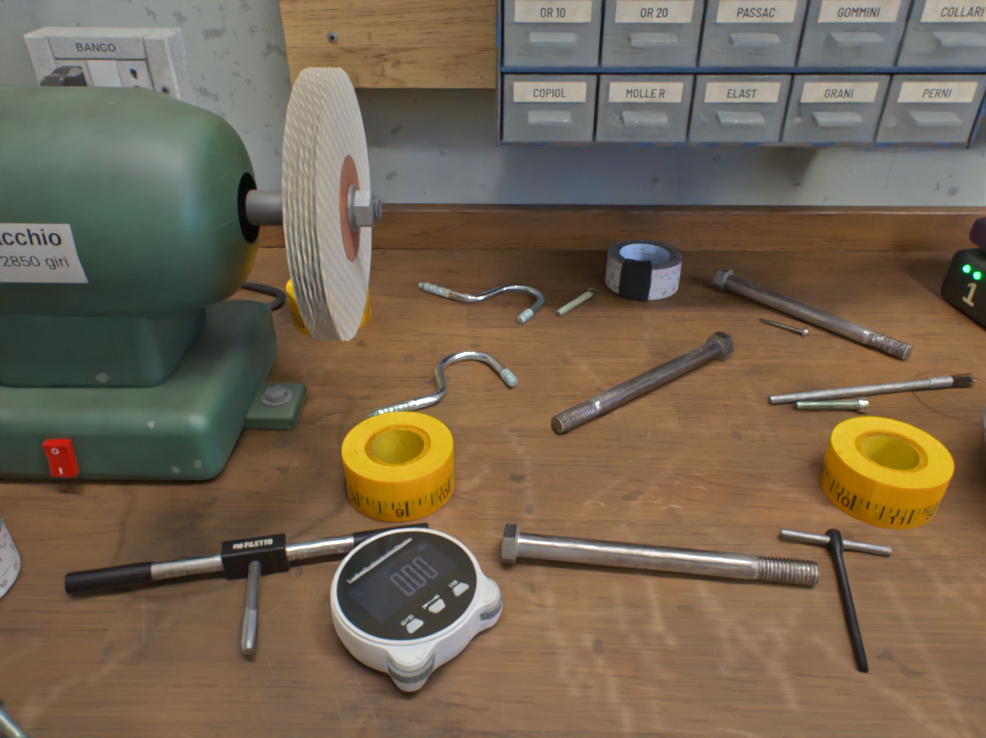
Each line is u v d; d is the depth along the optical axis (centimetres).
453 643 34.5
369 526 43.0
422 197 72.6
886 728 33.1
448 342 59.3
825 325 60.1
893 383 53.4
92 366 44.5
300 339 59.7
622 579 39.8
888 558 41.1
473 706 33.9
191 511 44.0
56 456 43.6
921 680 35.0
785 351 58.2
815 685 34.8
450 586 36.2
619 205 72.1
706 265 70.6
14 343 43.7
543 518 43.5
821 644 36.6
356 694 34.4
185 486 45.7
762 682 34.9
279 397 50.4
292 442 49.1
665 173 71.0
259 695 34.3
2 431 43.5
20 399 44.5
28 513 43.9
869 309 63.7
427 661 33.6
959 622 37.7
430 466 42.5
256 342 51.7
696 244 72.7
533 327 61.2
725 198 72.2
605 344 59.1
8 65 66.8
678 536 42.3
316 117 37.2
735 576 39.2
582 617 37.8
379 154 70.5
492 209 71.3
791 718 33.4
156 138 38.7
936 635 37.0
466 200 72.7
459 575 36.7
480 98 67.6
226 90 67.6
